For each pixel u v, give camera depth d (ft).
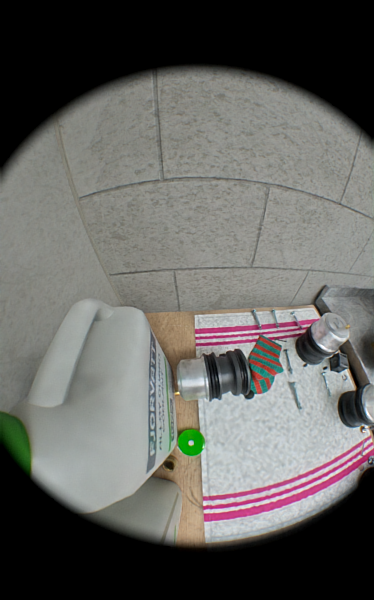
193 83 0.285
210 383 0.685
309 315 1.310
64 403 0.196
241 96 0.332
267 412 0.779
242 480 0.511
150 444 0.301
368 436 0.492
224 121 0.447
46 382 0.192
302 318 1.287
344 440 0.541
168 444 0.480
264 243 1.030
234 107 0.383
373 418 0.429
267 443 0.647
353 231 0.869
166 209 0.824
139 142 0.505
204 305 1.540
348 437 0.545
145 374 0.396
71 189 0.598
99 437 0.182
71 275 0.732
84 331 0.320
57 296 0.622
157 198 0.766
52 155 0.376
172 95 0.330
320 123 0.357
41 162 0.335
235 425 0.743
